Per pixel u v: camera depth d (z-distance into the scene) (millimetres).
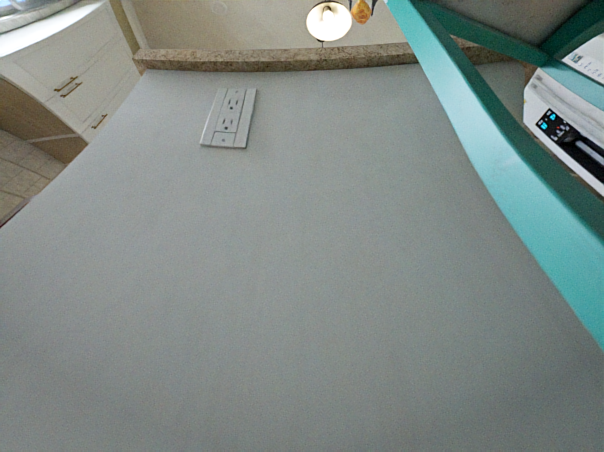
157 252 200
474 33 331
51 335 184
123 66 1880
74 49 1416
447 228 205
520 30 371
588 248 90
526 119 1543
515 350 168
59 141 1442
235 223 216
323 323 167
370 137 313
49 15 1511
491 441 152
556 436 156
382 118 340
